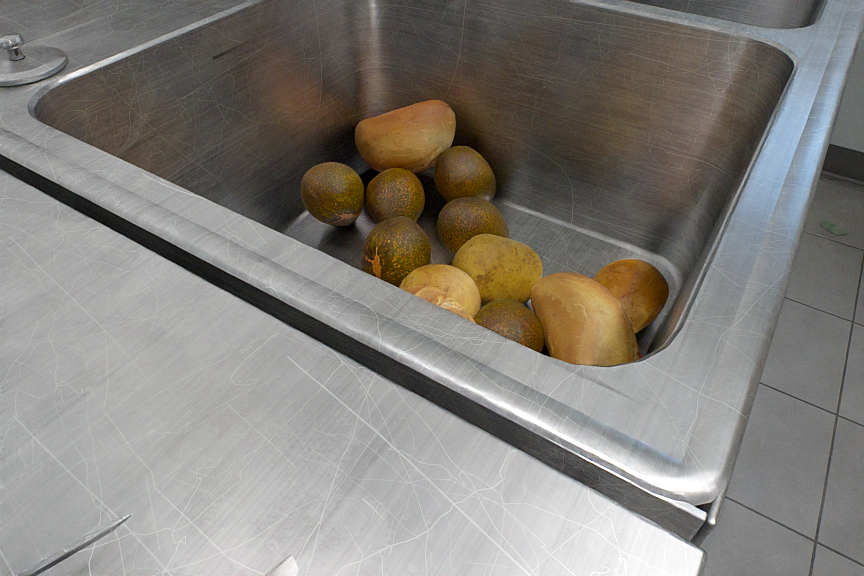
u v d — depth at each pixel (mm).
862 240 1734
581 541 203
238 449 228
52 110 457
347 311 279
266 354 262
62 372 255
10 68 455
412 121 699
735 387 248
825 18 553
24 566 197
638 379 253
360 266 632
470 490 216
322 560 198
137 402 244
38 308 282
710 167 608
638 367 258
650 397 247
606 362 489
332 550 201
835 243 1724
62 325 274
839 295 1570
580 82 636
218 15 560
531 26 631
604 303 517
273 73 640
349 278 298
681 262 677
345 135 782
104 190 350
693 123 596
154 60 519
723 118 576
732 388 248
